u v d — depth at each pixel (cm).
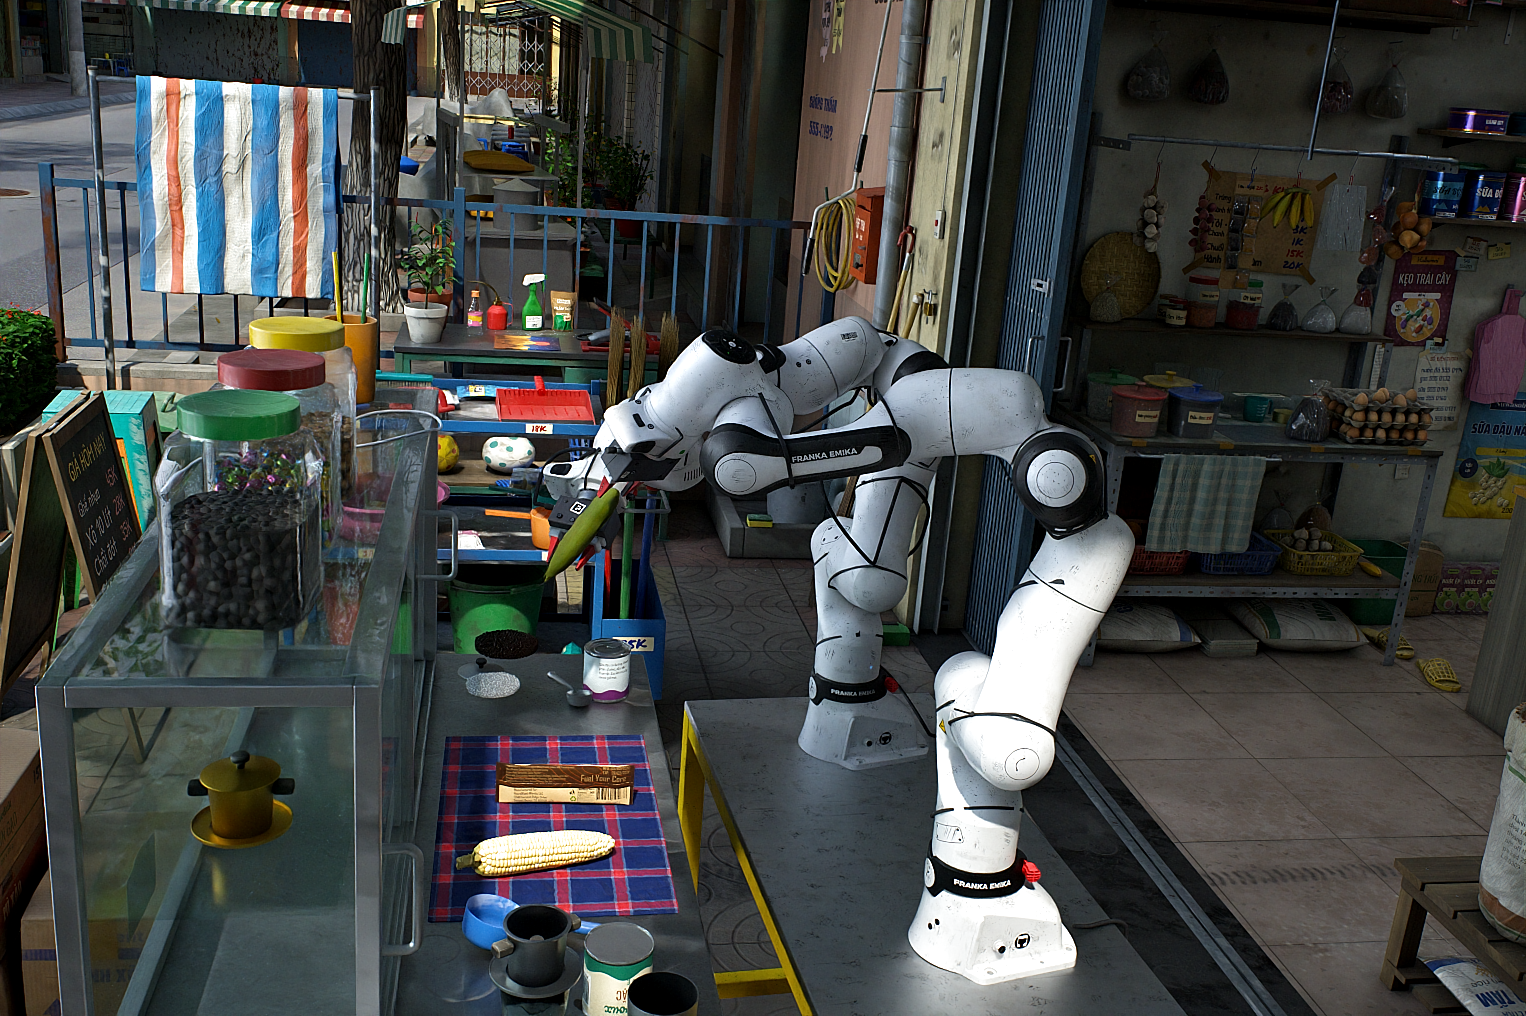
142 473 420.5
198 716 394.3
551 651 405.1
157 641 394.5
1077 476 167.1
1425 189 499.6
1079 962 190.5
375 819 126.0
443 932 166.4
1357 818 388.0
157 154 533.3
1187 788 397.4
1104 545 173.1
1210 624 506.1
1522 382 536.1
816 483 562.6
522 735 215.4
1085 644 177.5
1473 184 498.7
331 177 545.0
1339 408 478.9
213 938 162.0
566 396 388.9
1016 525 449.9
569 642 412.2
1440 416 534.3
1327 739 435.1
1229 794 395.8
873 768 239.2
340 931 165.1
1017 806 184.2
